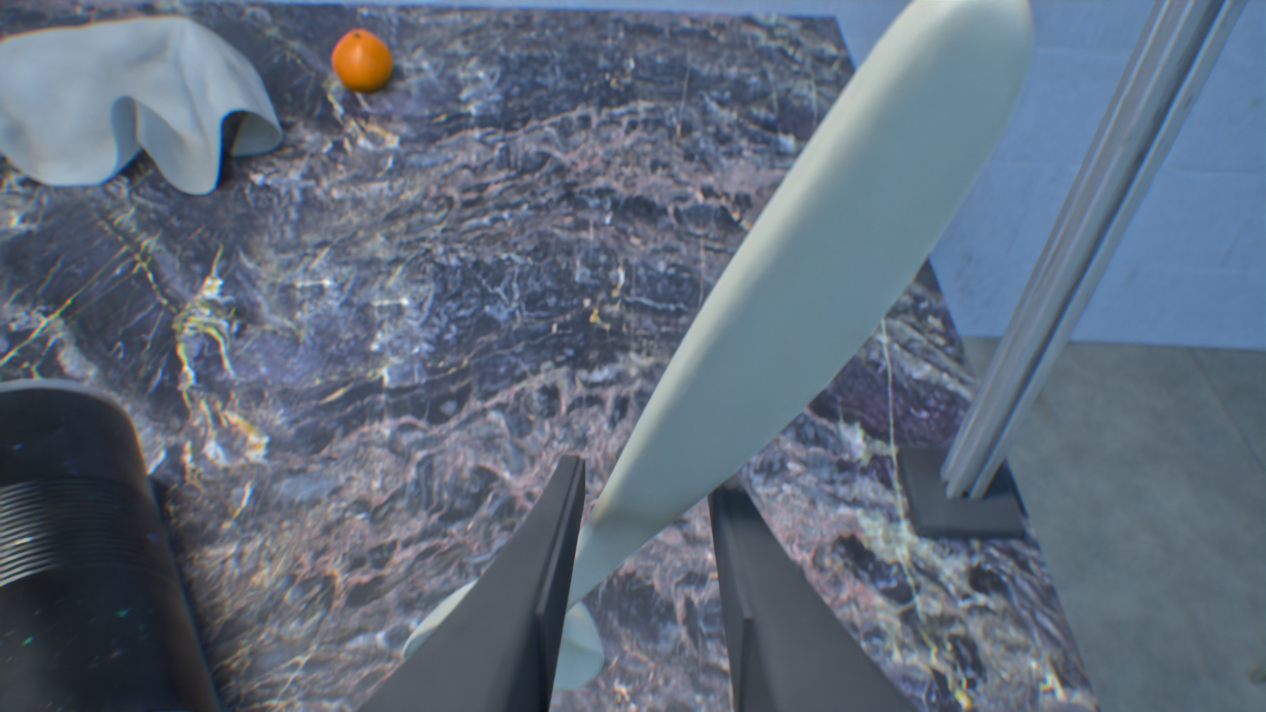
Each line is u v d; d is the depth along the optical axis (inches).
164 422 19.86
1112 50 47.98
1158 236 57.10
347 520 18.01
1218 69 48.38
